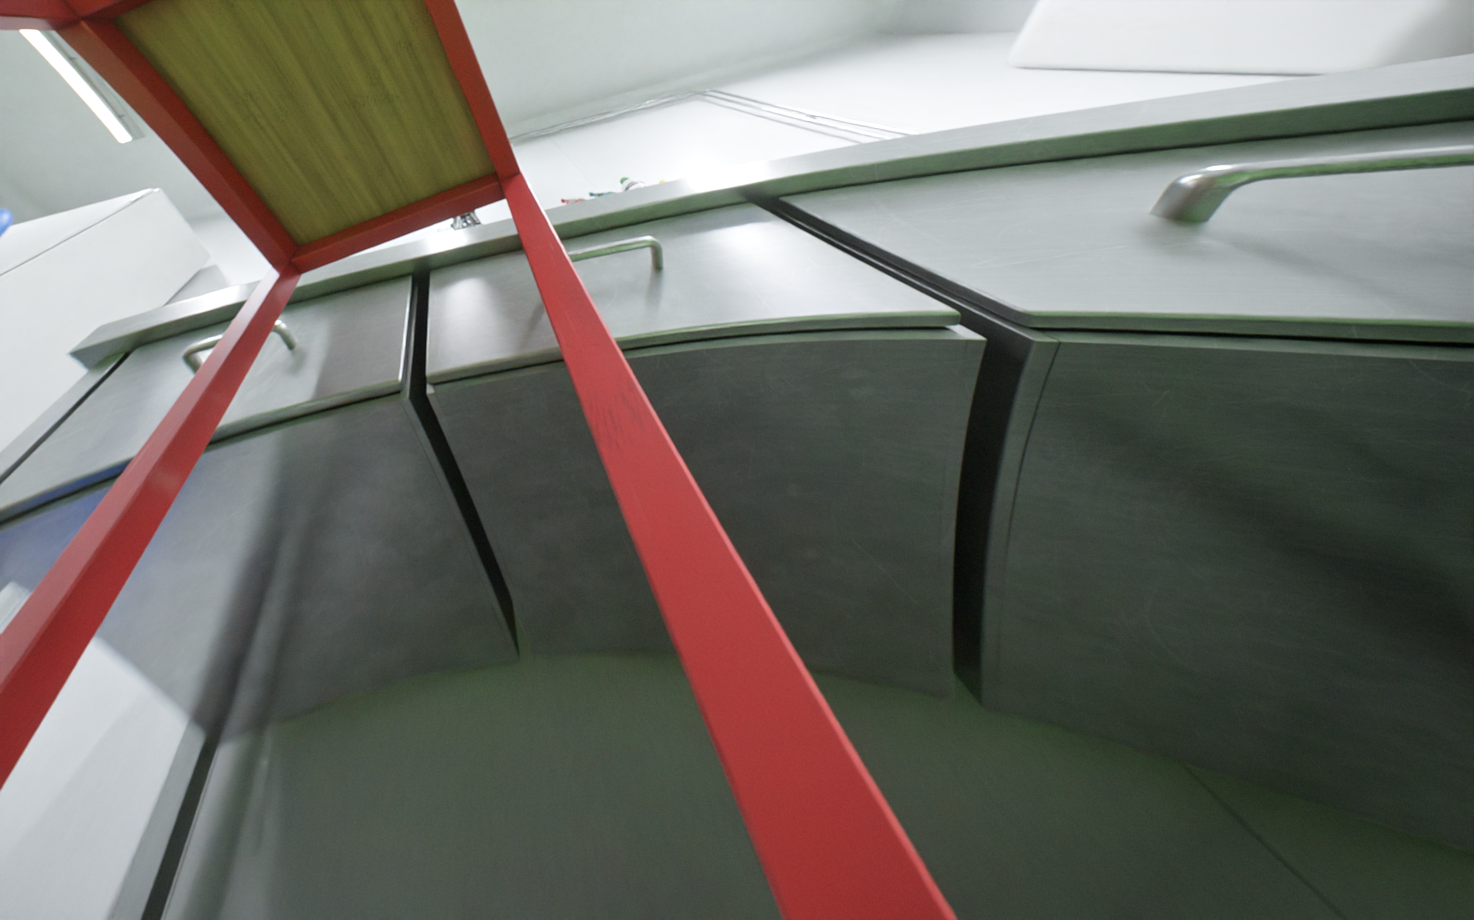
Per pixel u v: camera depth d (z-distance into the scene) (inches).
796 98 67.45
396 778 20.96
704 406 13.07
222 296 19.96
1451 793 16.63
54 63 82.57
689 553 4.75
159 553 16.01
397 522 16.13
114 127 88.81
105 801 24.28
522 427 13.75
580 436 13.92
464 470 14.81
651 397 12.97
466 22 82.07
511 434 13.92
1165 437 12.25
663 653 19.48
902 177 16.04
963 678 18.55
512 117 91.97
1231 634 15.11
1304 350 10.93
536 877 18.84
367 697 22.67
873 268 12.70
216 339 15.87
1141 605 15.08
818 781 3.89
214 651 18.97
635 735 19.98
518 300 14.76
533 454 14.40
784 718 4.05
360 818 20.73
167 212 66.06
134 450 14.39
